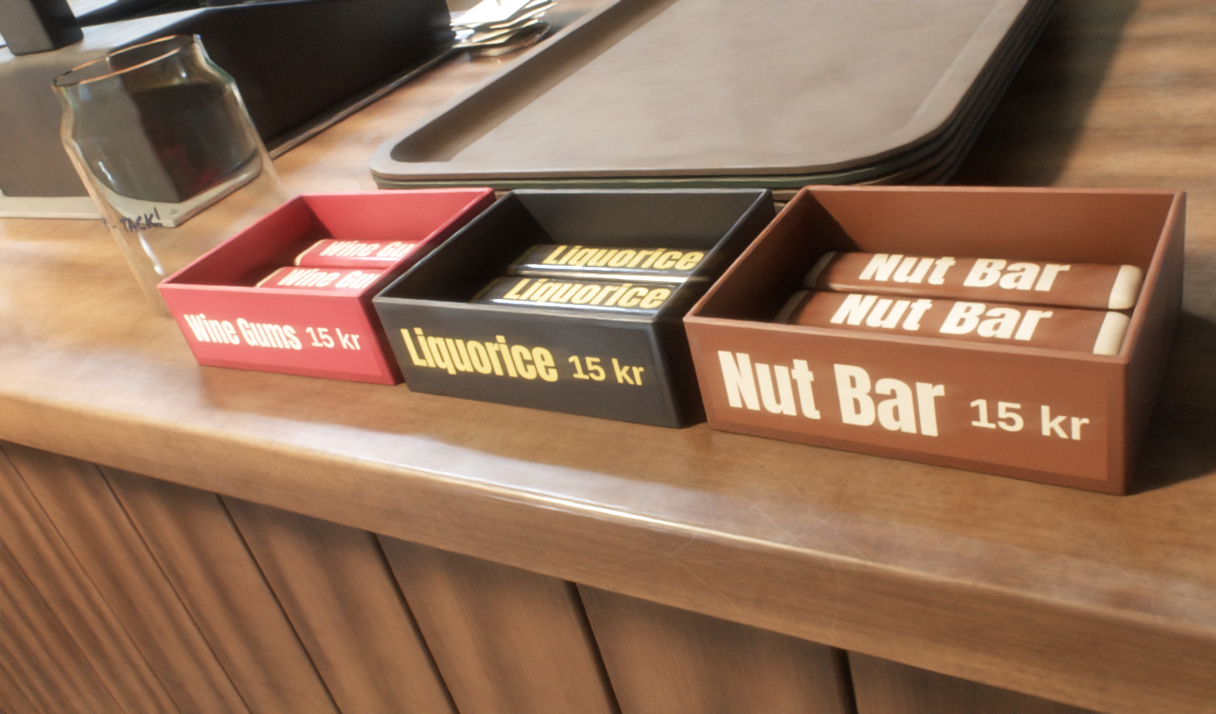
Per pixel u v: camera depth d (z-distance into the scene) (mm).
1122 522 270
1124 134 466
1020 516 280
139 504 652
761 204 392
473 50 912
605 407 366
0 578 912
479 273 451
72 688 1002
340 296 413
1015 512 282
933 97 440
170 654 789
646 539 322
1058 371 266
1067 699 269
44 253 721
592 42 723
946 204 364
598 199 443
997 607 263
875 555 281
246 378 471
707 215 419
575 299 409
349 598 573
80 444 512
